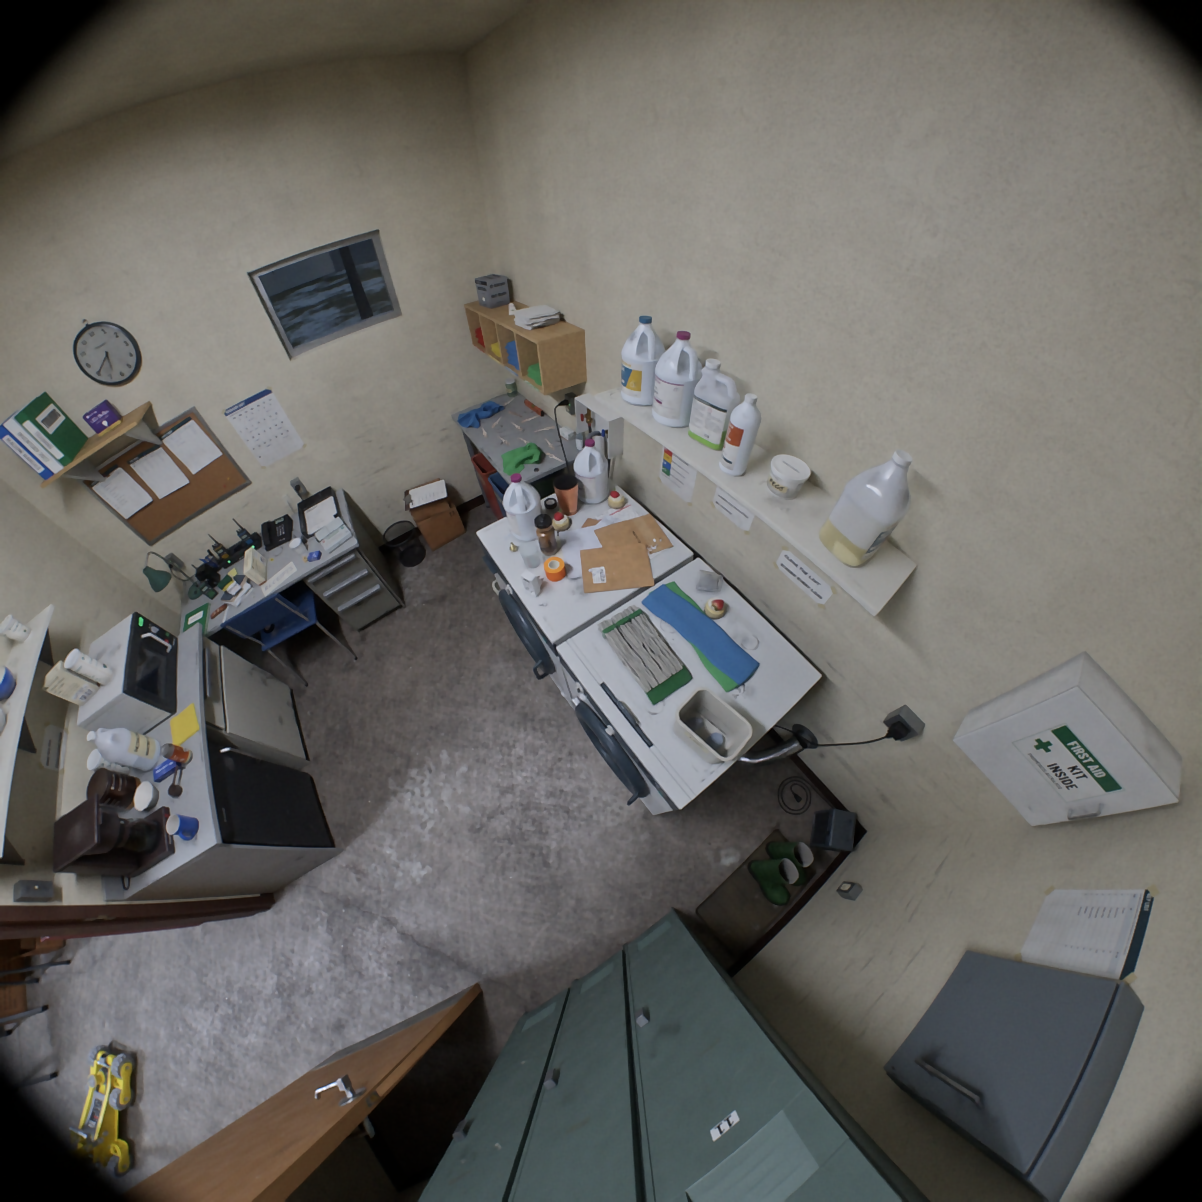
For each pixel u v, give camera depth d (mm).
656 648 1301
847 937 1067
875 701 1278
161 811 906
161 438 1286
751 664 1297
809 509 1011
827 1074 580
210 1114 689
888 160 450
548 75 802
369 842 1698
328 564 1919
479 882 1641
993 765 788
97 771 837
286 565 1840
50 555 987
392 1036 990
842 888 1326
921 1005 591
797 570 1323
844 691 1405
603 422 1874
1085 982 306
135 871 762
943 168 394
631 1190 252
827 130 484
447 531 2840
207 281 1041
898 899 1042
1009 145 297
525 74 850
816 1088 331
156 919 813
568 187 1105
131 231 704
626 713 1178
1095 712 514
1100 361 375
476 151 1332
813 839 1731
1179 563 374
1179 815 390
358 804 1808
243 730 1458
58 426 831
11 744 512
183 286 982
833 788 1793
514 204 1394
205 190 798
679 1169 262
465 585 2686
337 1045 1071
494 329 1937
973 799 1025
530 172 1187
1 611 682
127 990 918
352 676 2253
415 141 1154
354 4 446
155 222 748
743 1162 236
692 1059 489
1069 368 423
